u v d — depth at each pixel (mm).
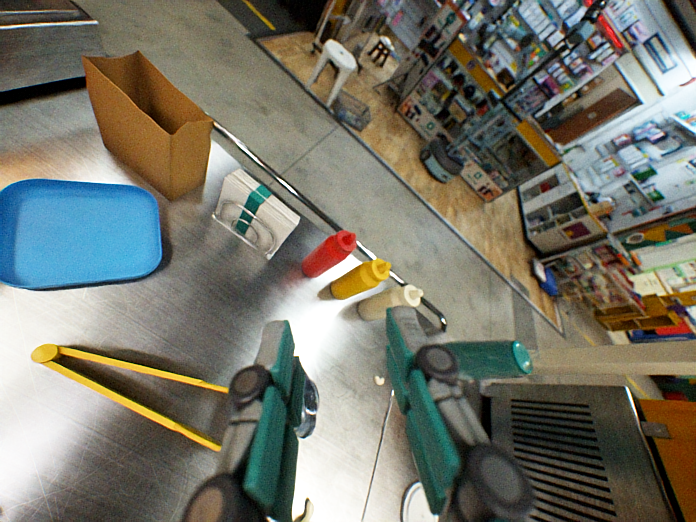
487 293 2806
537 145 3219
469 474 61
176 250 433
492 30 2539
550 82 2877
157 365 356
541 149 3231
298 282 535
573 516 448
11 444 266
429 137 3684
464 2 2903
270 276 506
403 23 4463
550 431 546
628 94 4288
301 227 603
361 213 2198
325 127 2464
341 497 409
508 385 674
